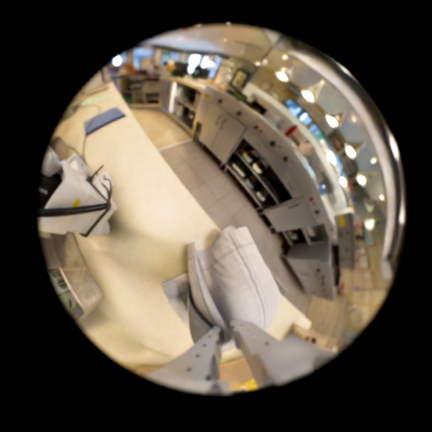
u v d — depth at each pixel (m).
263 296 0.065
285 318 0.156
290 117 0.769
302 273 1.073
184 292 0.109
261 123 0.603
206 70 0.627
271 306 0.061
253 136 0.732
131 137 0.140
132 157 0.134
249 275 0.077
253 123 0.644
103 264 0.068
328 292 0.722
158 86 0.766
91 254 0.060
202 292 0.061
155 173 0.148
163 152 1.068
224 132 0.890
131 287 0.079
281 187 1.190
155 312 0.079
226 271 0.087
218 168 1.363
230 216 1.191
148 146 0.155
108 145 0.108
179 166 1.109
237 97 0.544
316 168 0.830
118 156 0.119
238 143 0.904
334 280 0.790
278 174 0.806
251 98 0.836
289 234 1.316
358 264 0.920
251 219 1.319
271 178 1.137
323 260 0.690
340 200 0.833
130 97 0.742
